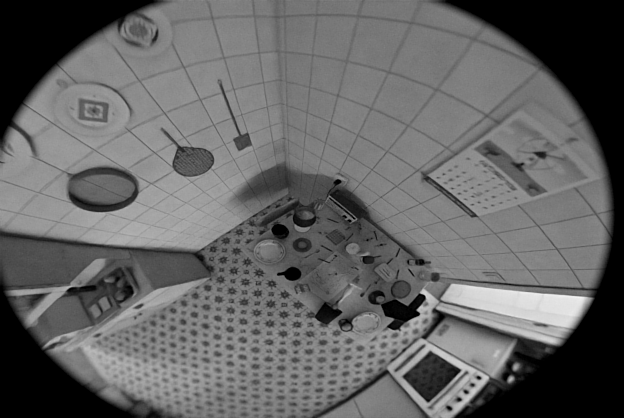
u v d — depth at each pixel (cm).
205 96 42.5
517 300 68.0
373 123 46.4
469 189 37.8
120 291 59.6
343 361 110.9
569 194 15.6
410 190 59.4
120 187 48.3
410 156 47.2
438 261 78.2
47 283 23.7
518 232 31.8
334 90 43.5
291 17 23.0
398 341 120.1
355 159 68.8
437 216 57.7
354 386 94.9
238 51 32.2
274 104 65.3
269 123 76.1
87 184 36.1
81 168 31.2
